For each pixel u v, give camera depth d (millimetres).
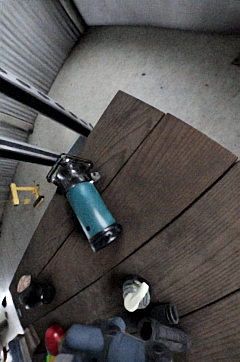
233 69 587
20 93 405
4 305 3015
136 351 53
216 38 623
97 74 1188
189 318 174
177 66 767
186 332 169
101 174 279
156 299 205
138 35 933
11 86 369
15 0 965
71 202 221
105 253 269
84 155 310
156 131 214
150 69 878
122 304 243
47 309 417
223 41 604
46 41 1257
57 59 1487
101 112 1136
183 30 728
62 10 1137
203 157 175
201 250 173
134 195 235
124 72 1008
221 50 612
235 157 153
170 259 197
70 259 334
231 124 617
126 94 248
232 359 139
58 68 1592
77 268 318
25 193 2027
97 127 289
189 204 186
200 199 177
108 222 206
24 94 416
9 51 1129
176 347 138
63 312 359
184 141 190
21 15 1020
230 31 577
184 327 176
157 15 753
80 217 209
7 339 3260
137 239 229
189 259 182
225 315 148
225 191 160
